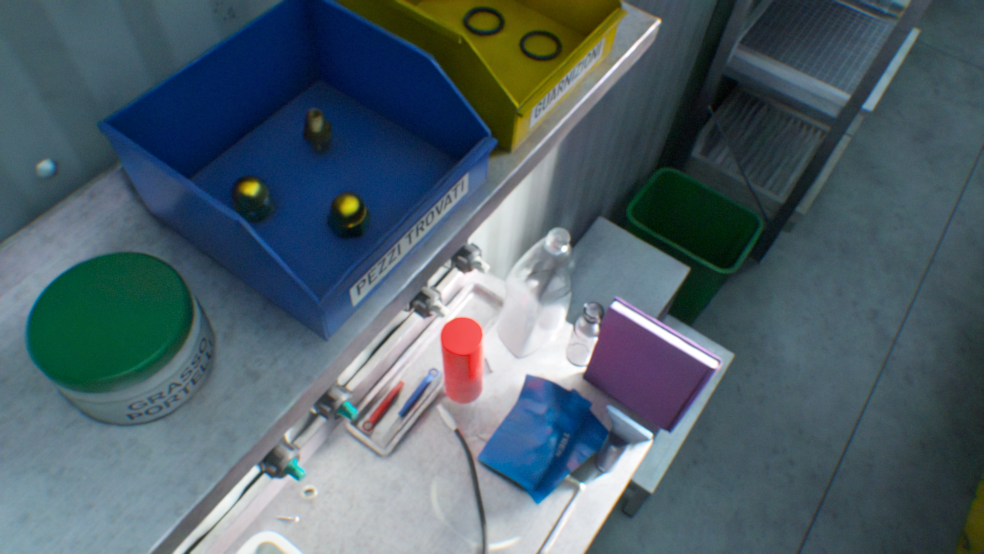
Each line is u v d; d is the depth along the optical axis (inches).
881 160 102.36
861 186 99.42
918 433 79.74
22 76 15.87
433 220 19.13
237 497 36.31
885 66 64.89
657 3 51.90
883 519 74.28
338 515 37.91
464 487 39.09
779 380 82.36
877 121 106.70
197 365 16.16
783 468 76.67
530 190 50.50
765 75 74.25
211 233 17.29
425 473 39.39
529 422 40.73
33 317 15.08
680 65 67.54
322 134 20.13
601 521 38.52
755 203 87.04
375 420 40.35
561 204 58.69
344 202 18.50
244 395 16.79
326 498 38.36
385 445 39.98
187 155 19.47
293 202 19.76
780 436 78.63
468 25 24.01
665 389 38.28
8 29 15.07
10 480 15.44
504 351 43.73
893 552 72.50
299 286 15.98
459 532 37.78
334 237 19.19
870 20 79.04
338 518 37.83
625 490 70.36
